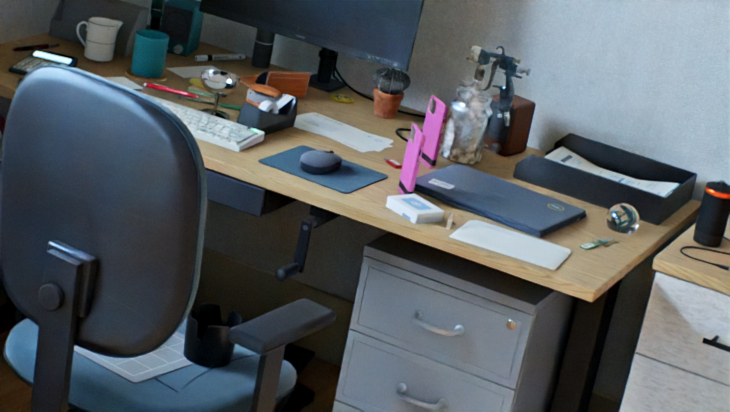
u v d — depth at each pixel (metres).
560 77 4.261
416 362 3.838
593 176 3.956
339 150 3.995
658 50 4.141
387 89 4.250
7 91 3.982
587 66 4.226
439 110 3.958
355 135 4.107
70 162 3.116
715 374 3.661
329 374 4.632
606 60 4.202
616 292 3.903
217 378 3.407
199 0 4.645
